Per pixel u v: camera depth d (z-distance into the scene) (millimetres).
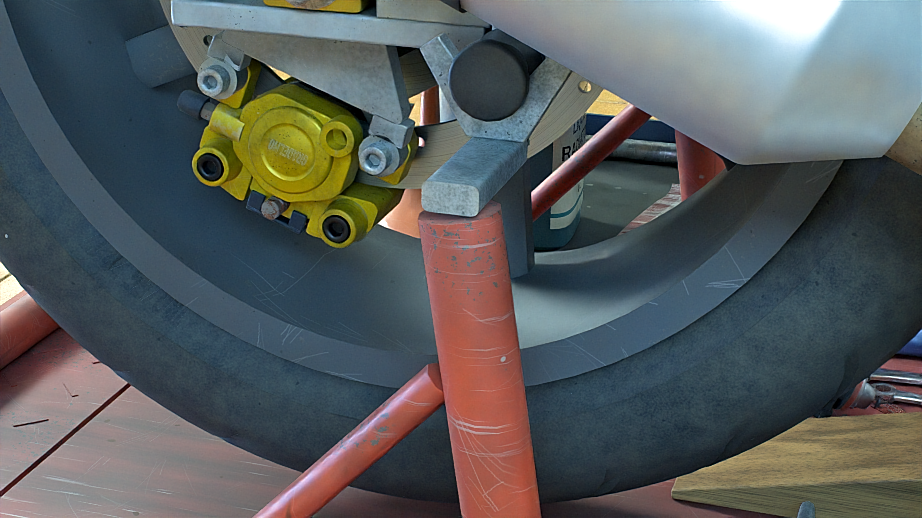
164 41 898
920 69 544
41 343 1170
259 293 874
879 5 532
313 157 780
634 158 1685
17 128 868
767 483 960
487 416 641
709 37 533
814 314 756
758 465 984
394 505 968
